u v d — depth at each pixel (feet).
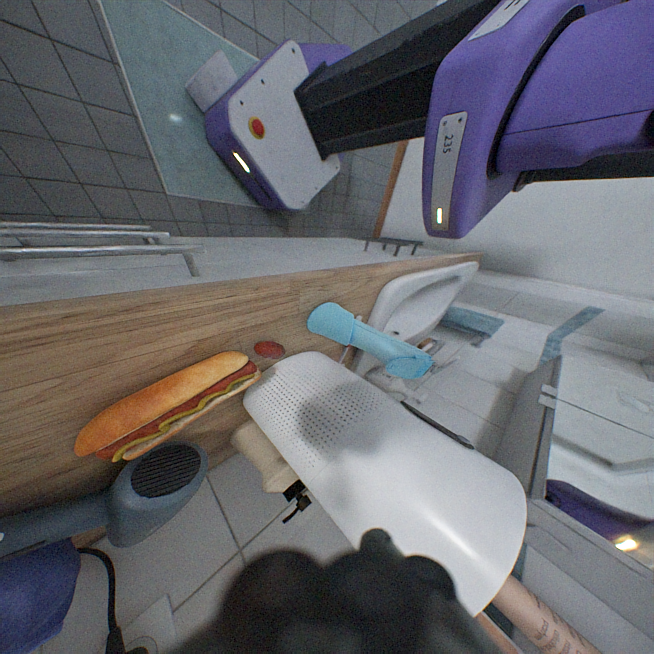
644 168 0.996
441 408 1.822
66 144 1.631
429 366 0.638
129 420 0.493
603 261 2.772
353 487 0.573
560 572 0.977
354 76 1.420
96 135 1.689
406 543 0.479
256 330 0.728
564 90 0.674
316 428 0.693
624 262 2.659
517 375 2.326
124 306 0.433
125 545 0.777
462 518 0.475
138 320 0.467
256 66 1.594
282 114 1.754
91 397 0.512
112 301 0.433
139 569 0.900
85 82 1.521
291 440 0.723
